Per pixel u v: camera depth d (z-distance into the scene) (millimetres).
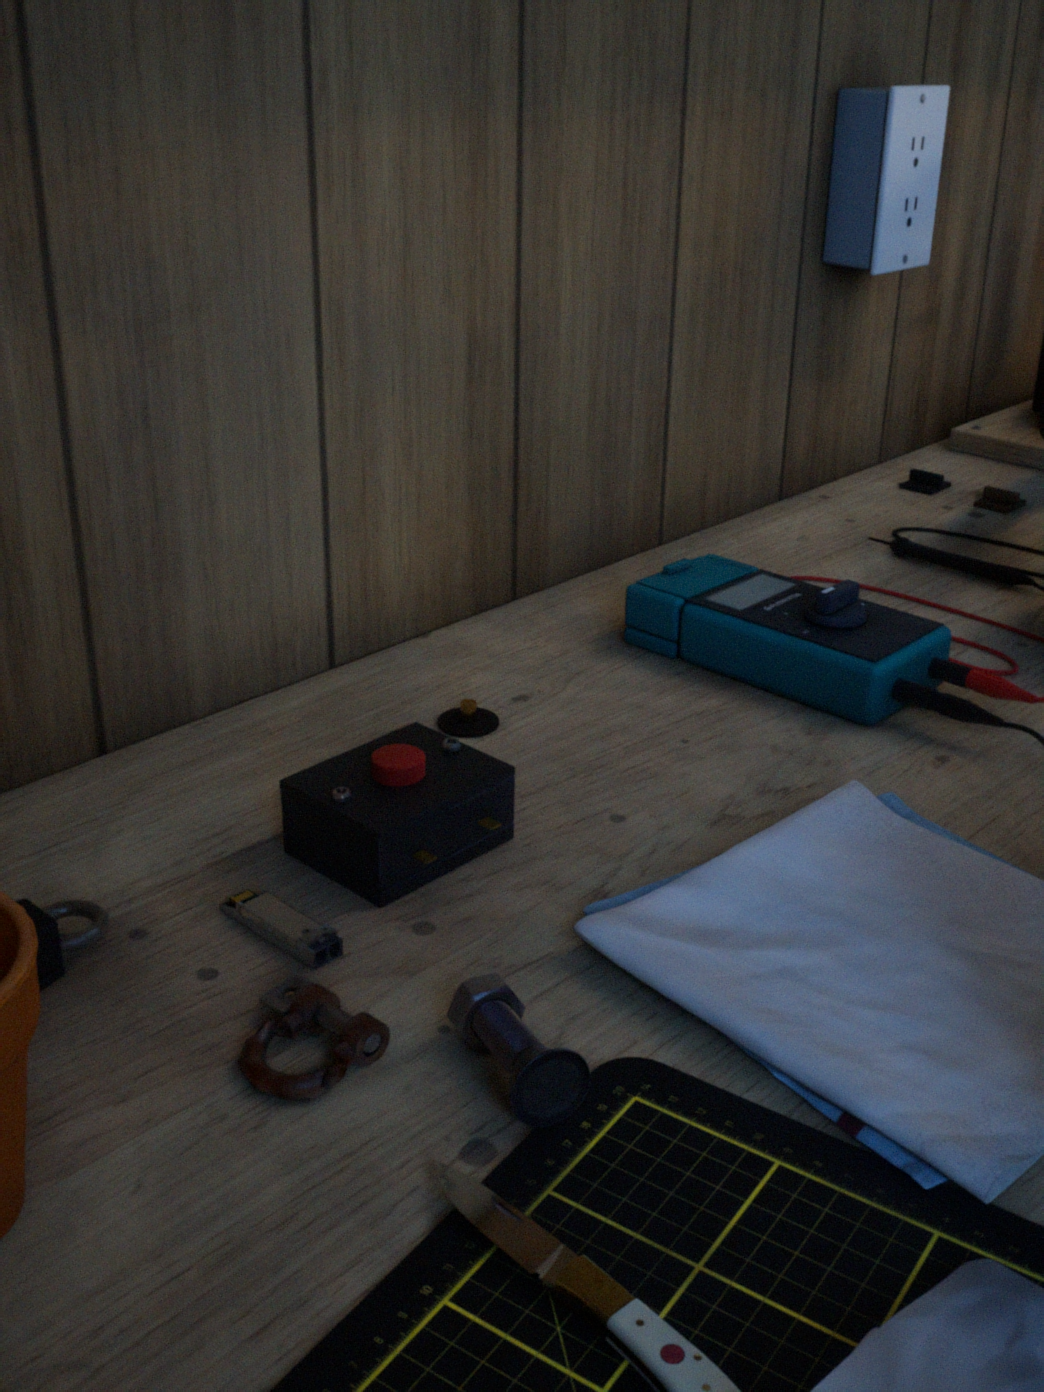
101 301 606
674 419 926
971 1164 418
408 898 566
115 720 676
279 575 724
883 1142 438
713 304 920
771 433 1015
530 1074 437
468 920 553
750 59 874
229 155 630
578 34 762
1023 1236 407
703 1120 451
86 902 534
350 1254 402
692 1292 389
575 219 803
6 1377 362
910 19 988
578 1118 451
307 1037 488
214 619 702
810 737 698
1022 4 1096
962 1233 408
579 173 794
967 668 720
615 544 920
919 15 995
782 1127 448
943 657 740
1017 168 1167
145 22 582
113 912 554
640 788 650
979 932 535
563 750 682
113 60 577
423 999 508
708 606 757
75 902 534
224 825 615
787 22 889
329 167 671
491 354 787
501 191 756
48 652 639
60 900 561
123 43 578
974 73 1073
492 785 587
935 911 547
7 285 573
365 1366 365
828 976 509
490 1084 468
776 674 733
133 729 686
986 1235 408
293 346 687
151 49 587
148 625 674
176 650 691
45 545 622
